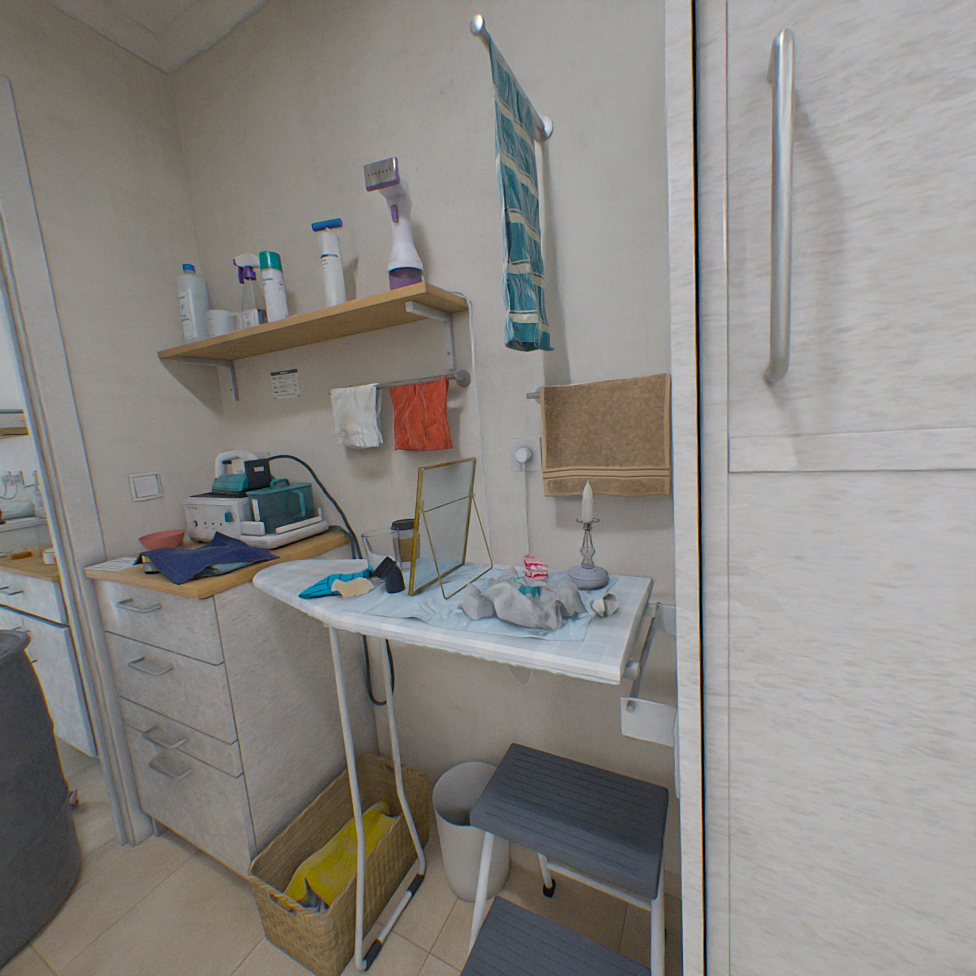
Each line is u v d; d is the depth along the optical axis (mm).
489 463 1145
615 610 711
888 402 326
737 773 418
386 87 1110
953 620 329
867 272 320
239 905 1160
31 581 1560
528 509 1115
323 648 1300
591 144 917
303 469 1468
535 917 861
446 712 1349
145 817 1372
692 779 420
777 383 355
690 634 400
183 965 1036
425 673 1363
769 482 369
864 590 351
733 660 403
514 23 949
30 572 1533
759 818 415
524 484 1081
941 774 347
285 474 1513
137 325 1373
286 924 1003
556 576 878
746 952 441
